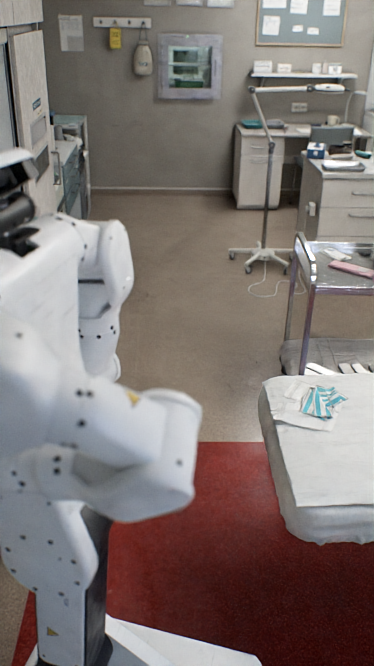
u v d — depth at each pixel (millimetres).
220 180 6390
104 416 656
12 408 625
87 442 657
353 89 6016
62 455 762
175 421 720
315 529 1526
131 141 6174
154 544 2268
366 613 2025
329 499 1526
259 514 2412
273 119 6122
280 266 4733
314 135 5550
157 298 4174
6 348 625
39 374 630
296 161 5963
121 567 2173
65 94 5945
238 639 1934
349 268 2707
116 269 1044
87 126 6091
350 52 5859
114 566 2176
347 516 1511
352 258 2861
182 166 6308
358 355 3098
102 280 1061
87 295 1079
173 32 5725
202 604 2044
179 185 6399
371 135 5670
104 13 5632
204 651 1486
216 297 4206
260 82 5956
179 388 3197
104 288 1064
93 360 1135
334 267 2740
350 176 4096
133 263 4732
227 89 5976
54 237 896
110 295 1059
